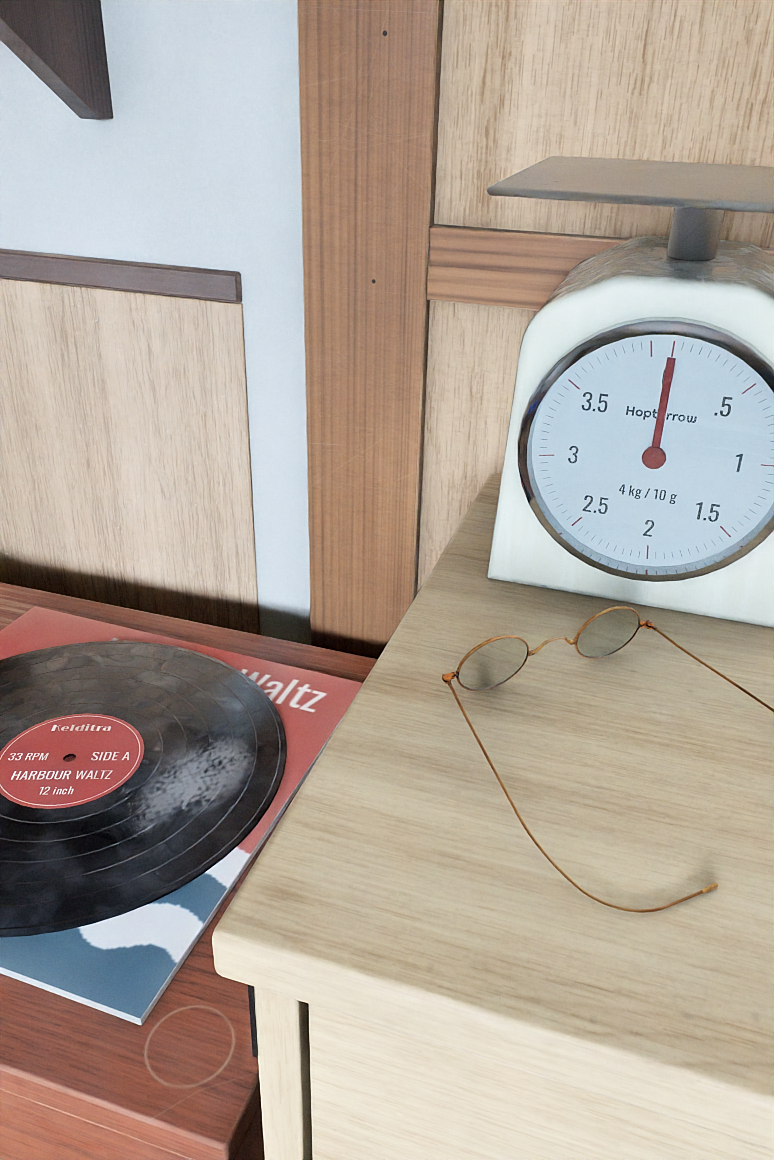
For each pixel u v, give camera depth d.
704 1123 0.280
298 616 0.888
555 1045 0.285
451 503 0.750
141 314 0.791
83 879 0.556
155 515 0.884
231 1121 0.440
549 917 0.323
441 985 0.299
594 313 0.444
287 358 0.770
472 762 0.393
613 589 0.507
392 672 0.449
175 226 0.748
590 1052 0.282
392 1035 0.330
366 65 0.612
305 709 0.708
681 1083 0.275
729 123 0.576
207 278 0.756
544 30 0.584
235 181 0.716
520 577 0.521
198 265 0.757
